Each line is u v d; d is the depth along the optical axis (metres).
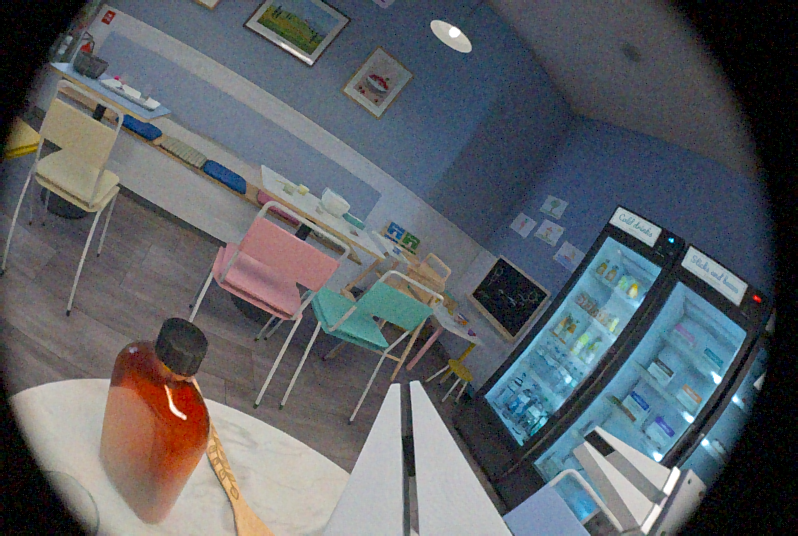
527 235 3.577
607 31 1.899
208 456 0.328
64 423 0.214
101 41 1.770
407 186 3.391
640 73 2.024
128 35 1.870
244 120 2.580
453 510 0.067
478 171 3.565
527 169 3.755
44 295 0.957
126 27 1.822
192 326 0.197
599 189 3.035
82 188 0.986
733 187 1.768
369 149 3.109
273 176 2.047
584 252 2.941
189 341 0.183
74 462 0.192
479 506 0.066
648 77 1.977
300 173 2.935
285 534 0.300
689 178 2.199
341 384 2.109
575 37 2.300
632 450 0.226
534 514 0.702
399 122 3.079
